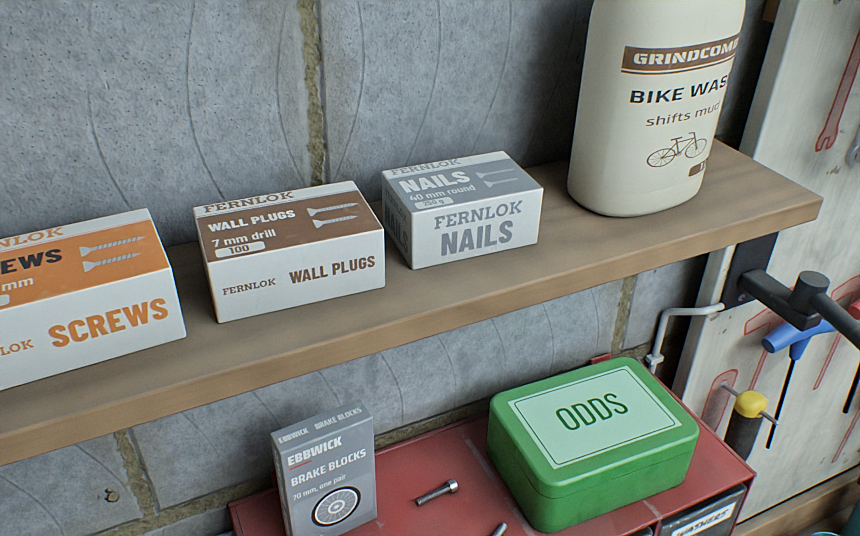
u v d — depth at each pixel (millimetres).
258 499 595
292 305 399
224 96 420
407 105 476
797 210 505
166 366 361
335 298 408
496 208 429
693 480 617
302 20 416
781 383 837
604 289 668
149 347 371
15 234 408
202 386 357
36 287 338
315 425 509
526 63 500
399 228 437
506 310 426
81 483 520
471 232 432
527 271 432
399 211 430
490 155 470
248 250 375
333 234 389
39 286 339
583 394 614
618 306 690
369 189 497
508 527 576
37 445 333
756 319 737
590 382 626
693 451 594
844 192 685
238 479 588
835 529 1194
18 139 383
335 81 445
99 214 423
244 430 562
